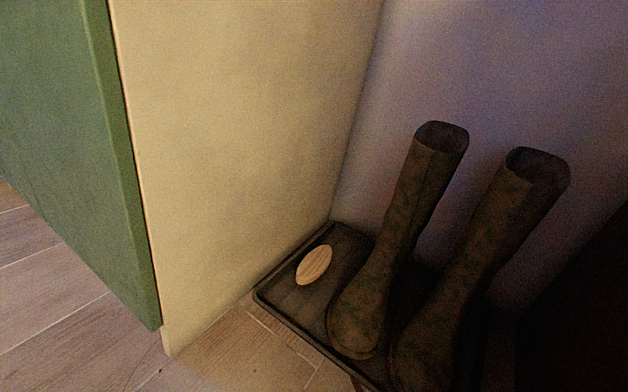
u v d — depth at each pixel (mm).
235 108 354
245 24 314
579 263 508
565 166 443
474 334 593
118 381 433
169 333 437
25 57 295
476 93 540
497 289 651
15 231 646
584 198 506
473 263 479
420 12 544
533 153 480
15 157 498
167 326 426
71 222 438
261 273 619
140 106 258
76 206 389
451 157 453
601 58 435
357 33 524
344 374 490
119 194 284
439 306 516
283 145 478
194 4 259
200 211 380
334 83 532
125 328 501
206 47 287
